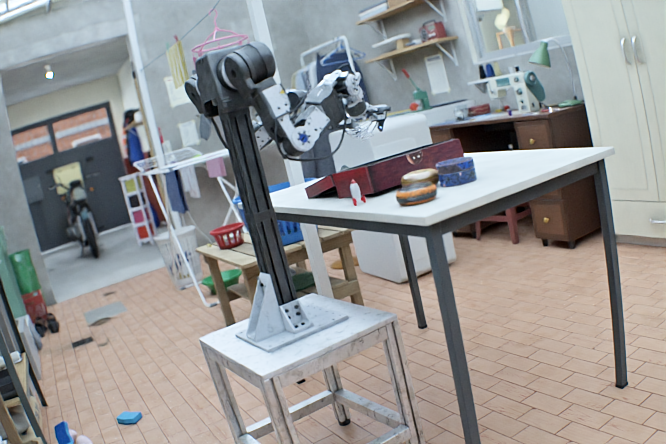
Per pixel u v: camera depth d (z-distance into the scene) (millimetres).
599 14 2771
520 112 3587
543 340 2314
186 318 3794
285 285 1675
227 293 3444
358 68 5481
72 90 9263
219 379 1801
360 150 3428
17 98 8364
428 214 1340
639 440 1487
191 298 4261
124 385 2846
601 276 2794
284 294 1674
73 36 5071
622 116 2865
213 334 1812
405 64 4991
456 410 1975
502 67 4064
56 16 4967
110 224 9819
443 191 1573
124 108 9655
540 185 1540
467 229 4045
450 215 1364
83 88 9354
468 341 2502
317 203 1875
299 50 6189
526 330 2452
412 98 5059
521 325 2515
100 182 9690
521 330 2466
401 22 4855
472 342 2482
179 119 5642
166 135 5590
